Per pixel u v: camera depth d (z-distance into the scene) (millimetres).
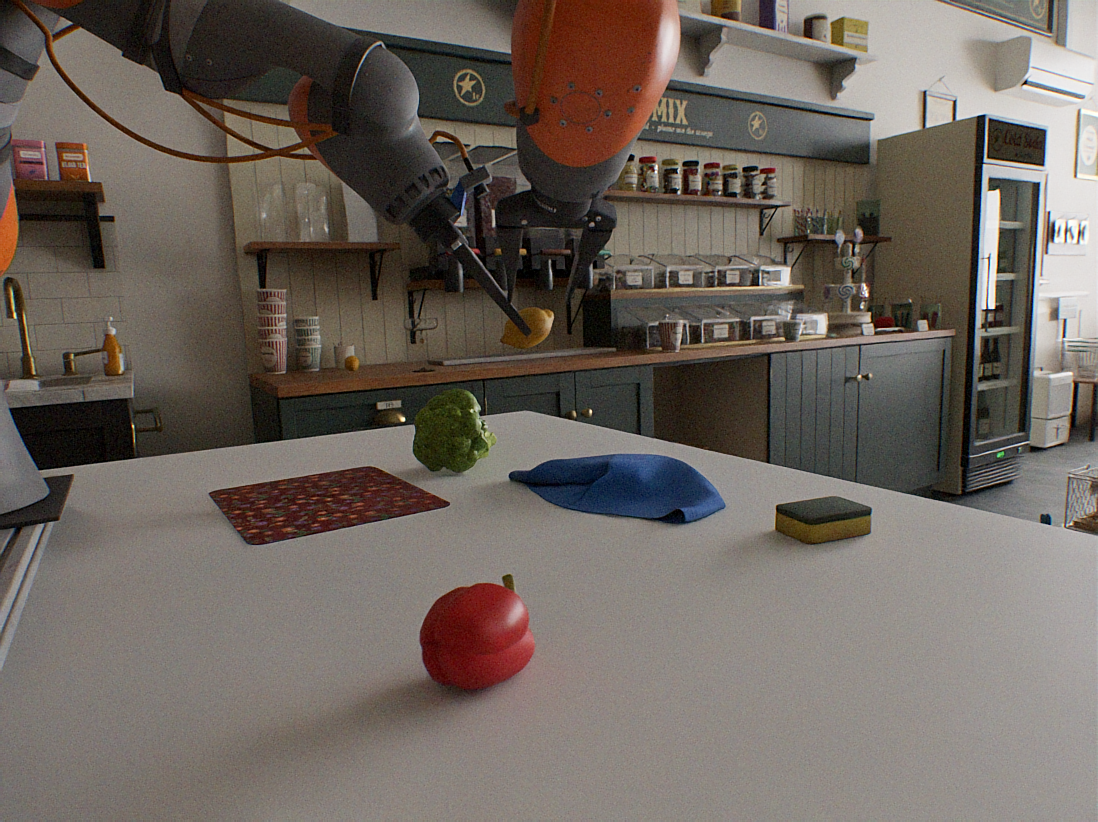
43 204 2044
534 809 395
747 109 3279
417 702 509
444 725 479
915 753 429
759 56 3368
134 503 1095
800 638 581
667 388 3276
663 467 1046
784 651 561
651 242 3129
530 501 1024
